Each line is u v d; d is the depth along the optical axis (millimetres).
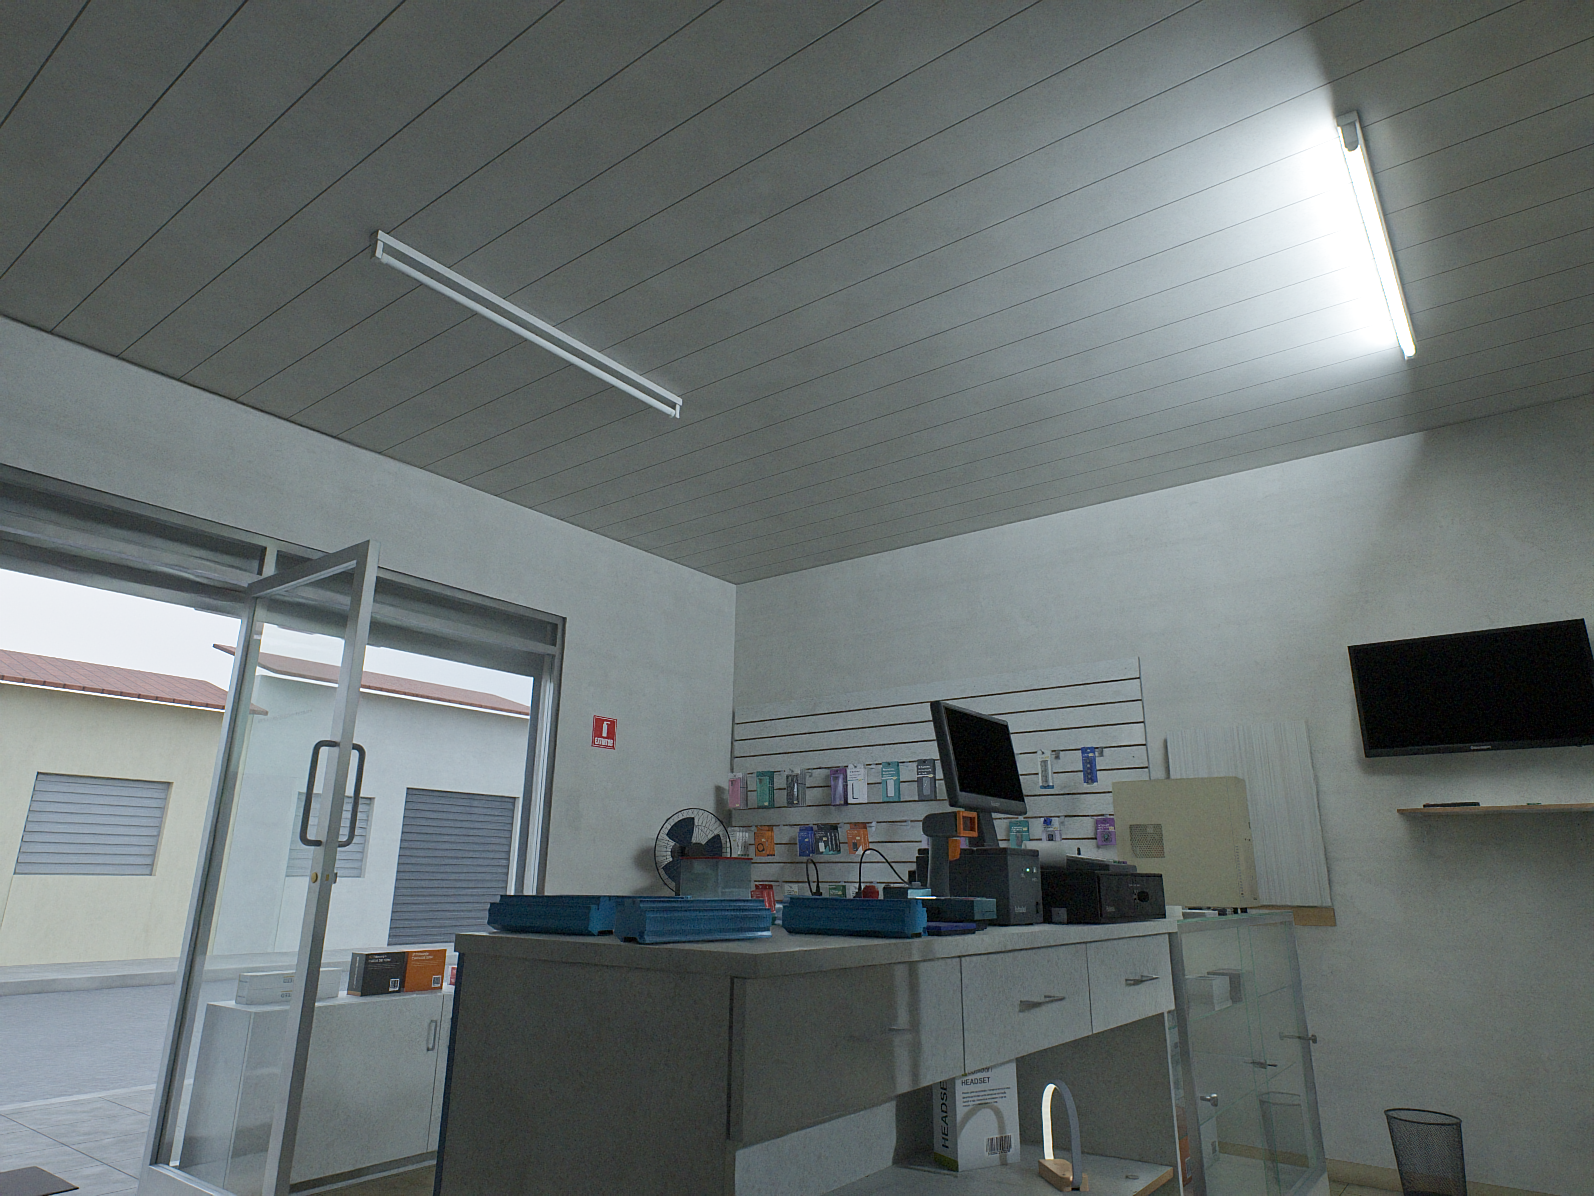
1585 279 2920
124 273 2967
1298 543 4089
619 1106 1110
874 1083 1203
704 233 2753
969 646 4930
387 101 2297
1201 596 4282
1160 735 4249
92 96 2293
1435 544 3782
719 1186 1003
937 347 3327
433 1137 3540
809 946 1157
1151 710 4298
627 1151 1087
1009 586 4872
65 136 2418
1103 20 2061
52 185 2591
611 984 1162
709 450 4144
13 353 3200
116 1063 6172
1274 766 3903
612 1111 1114
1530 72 2183
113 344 3365
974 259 2855
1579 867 3300
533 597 4753
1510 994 3331
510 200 2628
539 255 2858
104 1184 3316
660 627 5433
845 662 5382
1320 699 3900
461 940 1346
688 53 2154
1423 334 3219
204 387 3655
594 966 1186
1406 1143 3355
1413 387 3561
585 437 4034
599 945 1182
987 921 1755
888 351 3355
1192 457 4162
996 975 1502
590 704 4931
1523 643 3469
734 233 2752
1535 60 2151
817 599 5610
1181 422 3848
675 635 5520
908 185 2555
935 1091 2091
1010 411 3773
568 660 4863
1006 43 2120
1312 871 3730
